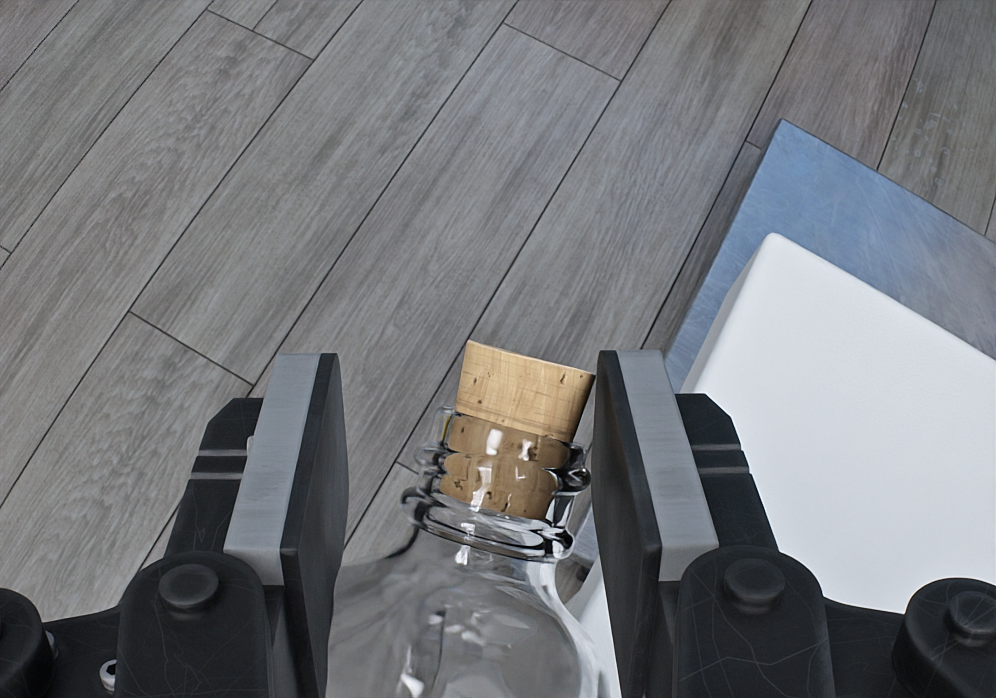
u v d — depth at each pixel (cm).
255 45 136.5
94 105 130.9
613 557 11.3
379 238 127.7
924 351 25.5
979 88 147.7
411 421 119.9
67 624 8.8
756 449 24.1
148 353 119.5
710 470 10.9
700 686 7.7
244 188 128.5
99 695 8.1
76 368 117.9
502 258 128.4
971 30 152.2
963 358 25.6
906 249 125.0
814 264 26.1
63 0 136.9
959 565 23.5
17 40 133.8
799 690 7.6
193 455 115.8
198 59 134.9
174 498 113.8
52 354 118.2
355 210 128.8
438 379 122.0
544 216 131.1
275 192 128.7
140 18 136.7
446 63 138.1
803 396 24.7
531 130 135.5
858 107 143.0
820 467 24.1
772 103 141.4
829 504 23.8
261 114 132.6
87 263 122.8
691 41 143.8
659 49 142.7
